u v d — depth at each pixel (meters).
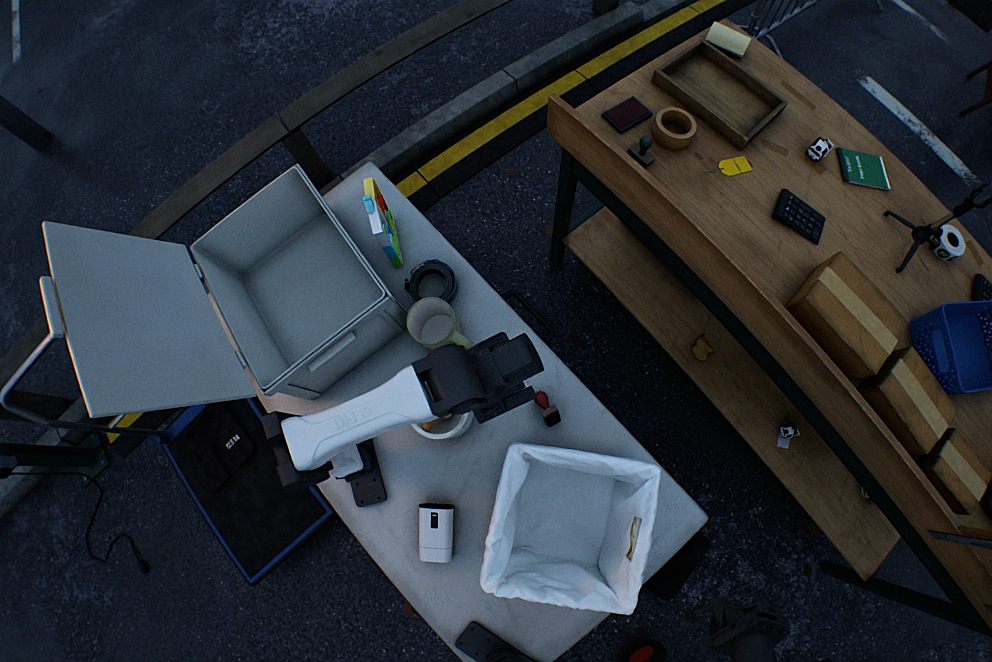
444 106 1.994
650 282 1.515
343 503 0.895
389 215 1.041
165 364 0.625
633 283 1.517
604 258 1.550
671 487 0.872
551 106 0.956
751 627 0.458
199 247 0.888
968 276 0.868
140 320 0.637
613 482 0.852
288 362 0.987
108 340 0.560
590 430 0.920
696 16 2.221
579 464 0.757
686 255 0.917
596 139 0.905
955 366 0.699
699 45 1.068
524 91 2.111
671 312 1.479
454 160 1.957
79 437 1.663
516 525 0.838
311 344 1.001
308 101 1.568
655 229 0.954
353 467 0.745
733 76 1.067
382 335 0.941
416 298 1.025
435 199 1.941
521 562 0.762
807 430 1.326
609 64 2.104
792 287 0.887
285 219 1.022
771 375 0.979
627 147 1.011
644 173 0.862
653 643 1.317
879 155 0.985
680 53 1.049
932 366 0.767
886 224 0.922
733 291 0.851
